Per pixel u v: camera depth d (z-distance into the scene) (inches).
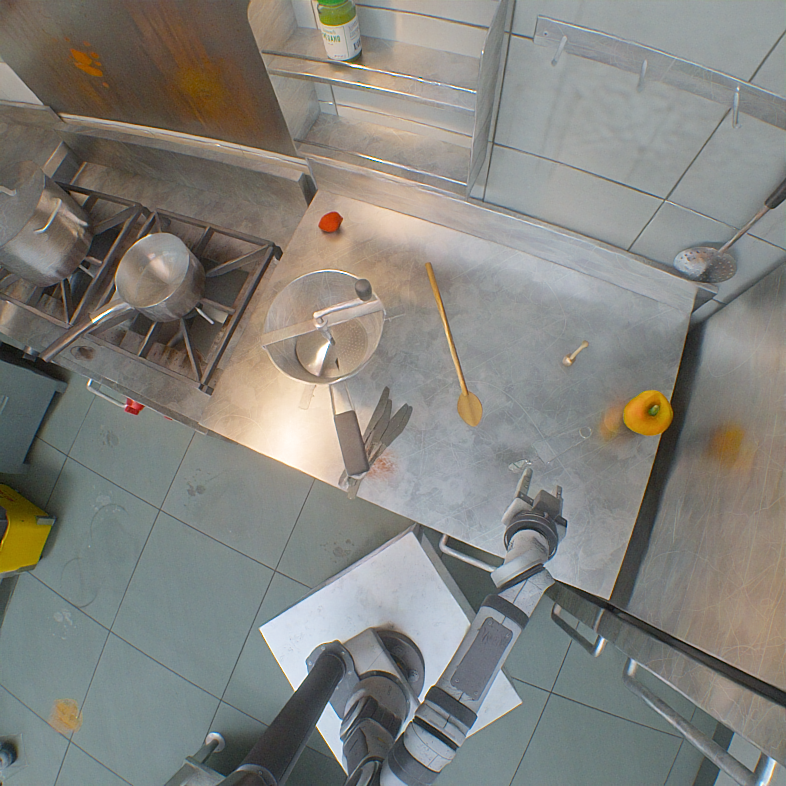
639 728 55.92
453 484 32.79
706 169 22.45
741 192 22.59
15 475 73.05
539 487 32.18
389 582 38.43
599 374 33.62
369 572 38.76
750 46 15.48
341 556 65.34
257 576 65.67
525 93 23.32
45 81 37.59
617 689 57.60
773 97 16.74
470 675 16.31
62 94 39.11
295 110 28.04
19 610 67.40
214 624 64.55
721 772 49.46
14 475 73.07
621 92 20.66
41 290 42.24
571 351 34.21
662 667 21.90
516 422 33.38
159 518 69.00
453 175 28.73
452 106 21.67
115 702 62.81
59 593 67.56
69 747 61.50
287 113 27.38
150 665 63.80
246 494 68.63
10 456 67.14
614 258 32.11
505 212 33.04
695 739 18.66
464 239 37.16
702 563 22.34
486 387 34.18
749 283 28.87
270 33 22.37
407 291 36.52
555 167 27.68
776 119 17.58
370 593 38.35
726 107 18.57
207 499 68.99
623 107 21.43
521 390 33.89
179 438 71.65
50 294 51.28
